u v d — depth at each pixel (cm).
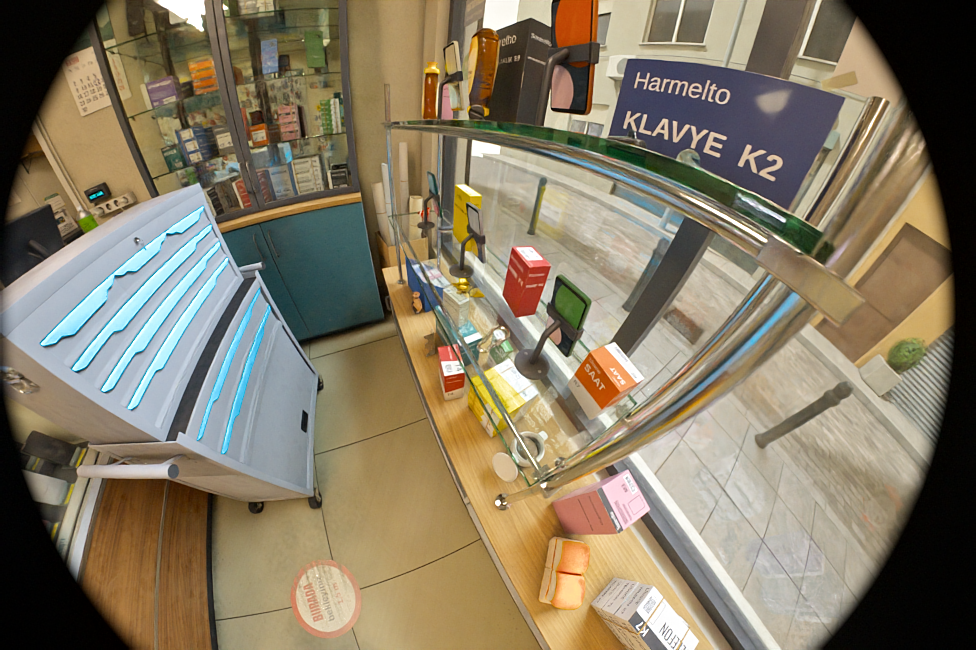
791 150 8.6
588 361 33.2
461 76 42.2
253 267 68.8
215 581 37.6
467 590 58.3
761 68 12.1
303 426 84.5
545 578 35.9
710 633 20.3
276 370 72.7
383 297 174.4
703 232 27.7
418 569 62.4
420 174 131.9
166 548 27.9
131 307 22.7
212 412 37.5
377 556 63.6
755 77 8.4
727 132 12.5
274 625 35.1
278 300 104.3
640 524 45.8
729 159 13.3
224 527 53.6
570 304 32.5
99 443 17.0
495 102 36.9
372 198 127.9
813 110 6.1
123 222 21.3
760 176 11.5
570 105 24.2
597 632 26.5
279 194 93.3
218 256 52.3
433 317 97.6
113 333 18.7
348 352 134.0
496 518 47.5
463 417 67.5
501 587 59.5
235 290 59.9
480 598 56.3
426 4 67.5
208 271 47.6
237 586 39.9
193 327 40.4
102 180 38.2
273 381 69.1
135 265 23.7
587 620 28.8
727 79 10.3
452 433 63.5
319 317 123.8
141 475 18.1
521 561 40.0
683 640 16.2
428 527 74.8
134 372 22.1
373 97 92.0
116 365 18.5
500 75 33.0
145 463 25.3
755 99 9.3
